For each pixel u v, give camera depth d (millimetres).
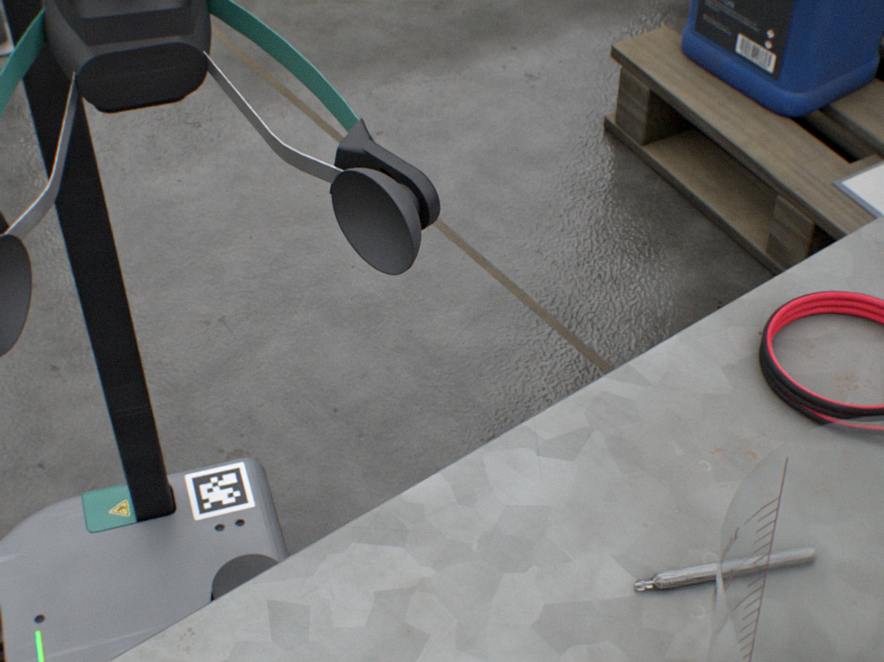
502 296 1779
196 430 1615
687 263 1824
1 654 1275
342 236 1864
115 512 1326
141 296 1780
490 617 539
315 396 1654
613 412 616
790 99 1787
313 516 1524
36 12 925
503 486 586
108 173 1964
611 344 1716
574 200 1918
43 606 1250
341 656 527
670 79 1876
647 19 2252
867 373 633
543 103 2084
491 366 1689
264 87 2116
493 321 1745
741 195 1890
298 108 2076
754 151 1760
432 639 532
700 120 1819
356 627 536
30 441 1604
